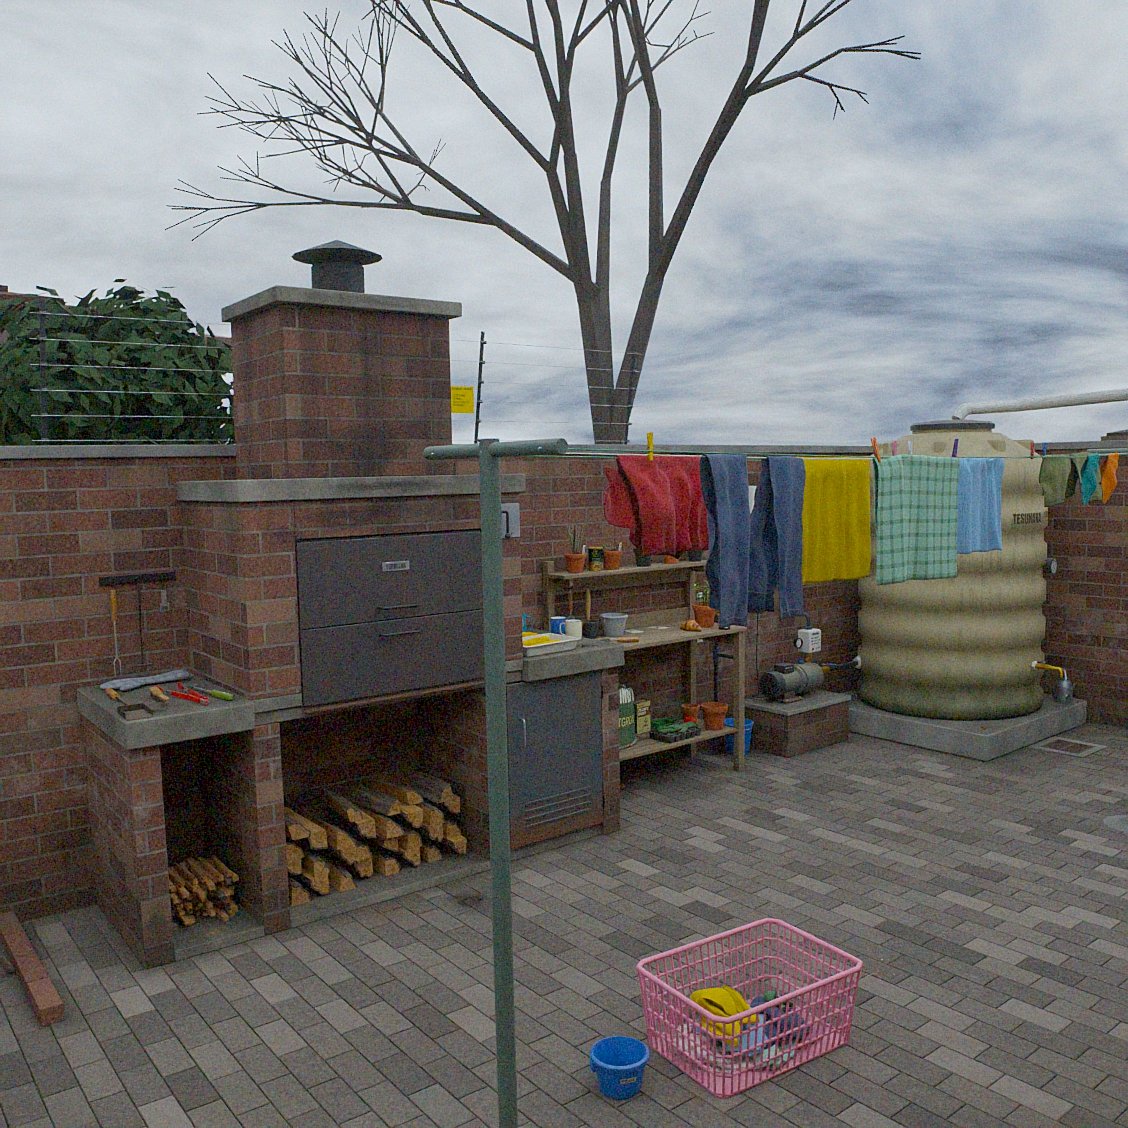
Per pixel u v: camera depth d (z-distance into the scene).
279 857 3.755
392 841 4.189
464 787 4.480
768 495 2.959
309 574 3.763
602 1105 2.682
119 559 4.009
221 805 4.010
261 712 3.696
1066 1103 2.605
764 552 2.979
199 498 3.893
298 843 4.125
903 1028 3.014
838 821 4.856
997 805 5.008
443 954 3.579
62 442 4.572
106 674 4.002
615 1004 3.212
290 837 3.905
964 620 6.027
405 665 4.036
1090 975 3.279
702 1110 2.648
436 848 4.359
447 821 4.396
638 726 5.623
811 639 6.239
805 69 6.900
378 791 4.292
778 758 5.954
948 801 5.096
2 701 3.769
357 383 3.997
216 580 3.860
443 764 4.611
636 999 3.241
